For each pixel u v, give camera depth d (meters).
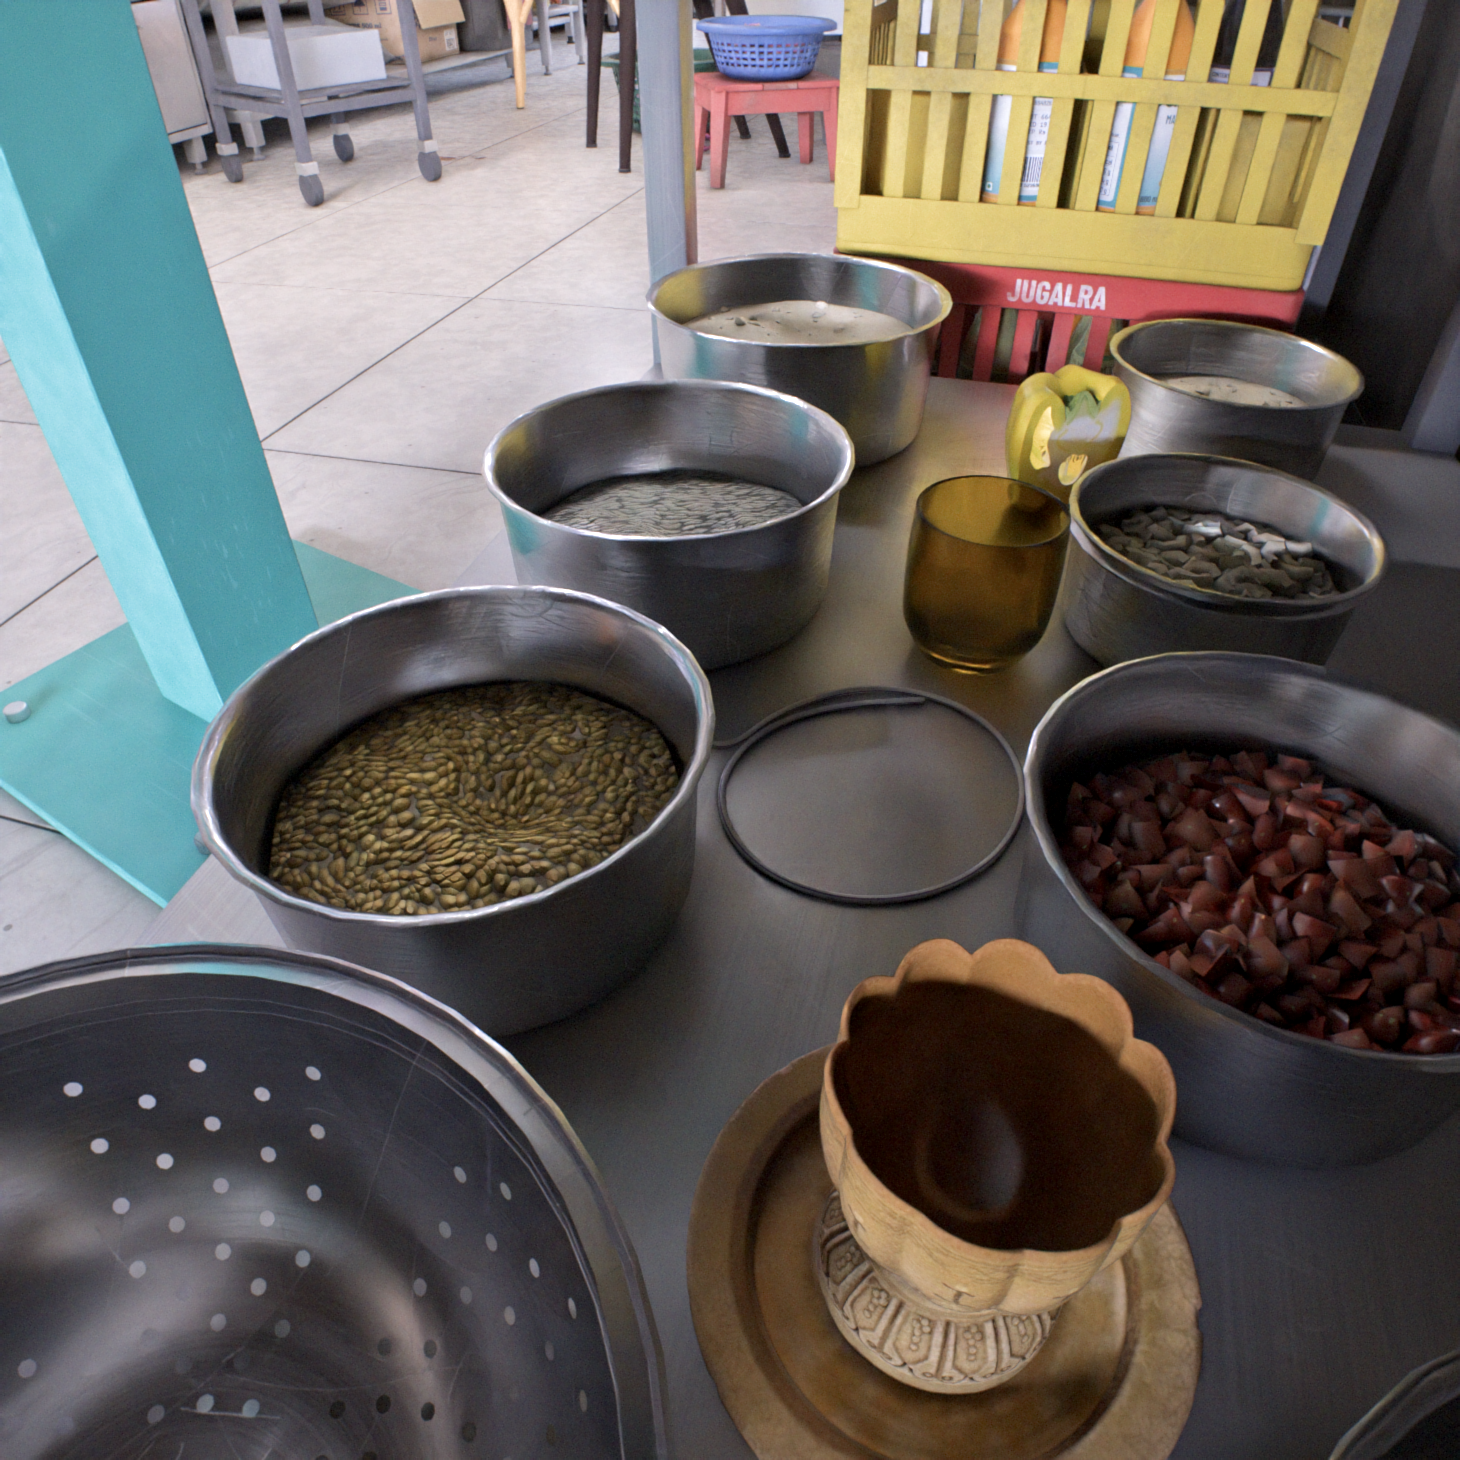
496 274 1.738
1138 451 0.684
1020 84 0.757
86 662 0.844
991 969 0.246
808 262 0.793
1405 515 0.663
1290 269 0.789
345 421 1.255
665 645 0.408
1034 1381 0.255
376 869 0.371
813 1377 0.257
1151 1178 0.207
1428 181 0.916
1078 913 0.314
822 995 0.377
